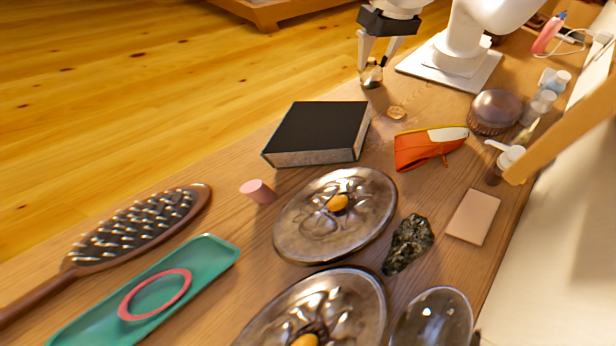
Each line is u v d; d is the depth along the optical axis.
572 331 0.164
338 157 0.370
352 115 0.393
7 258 0.606
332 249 0.275
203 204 0.302
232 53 1.229
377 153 0.420
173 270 0.256
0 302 0.222
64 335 0.213
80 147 0.799
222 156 0.353
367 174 0.344
